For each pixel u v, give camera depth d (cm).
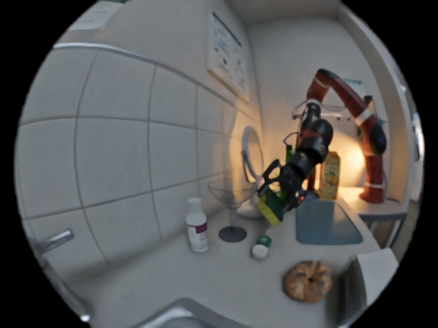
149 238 22.1
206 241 23.6
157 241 23.8
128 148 19.1
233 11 61.1
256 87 95.4
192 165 34.0
